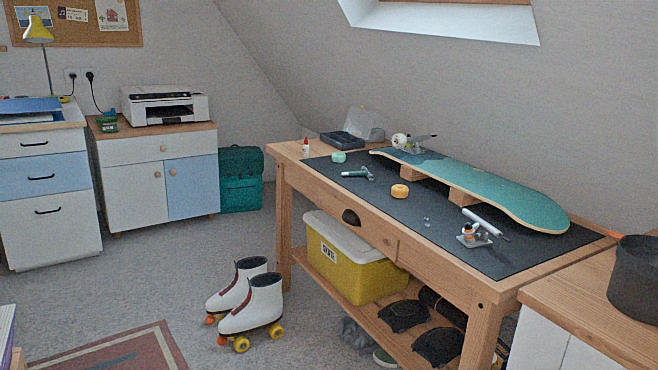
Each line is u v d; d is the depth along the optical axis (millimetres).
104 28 2495
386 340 1550
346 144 1836
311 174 1584
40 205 2059
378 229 1359
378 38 1598
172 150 2440
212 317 1827
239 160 2740
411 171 1521
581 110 1120
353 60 1885
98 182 2568
